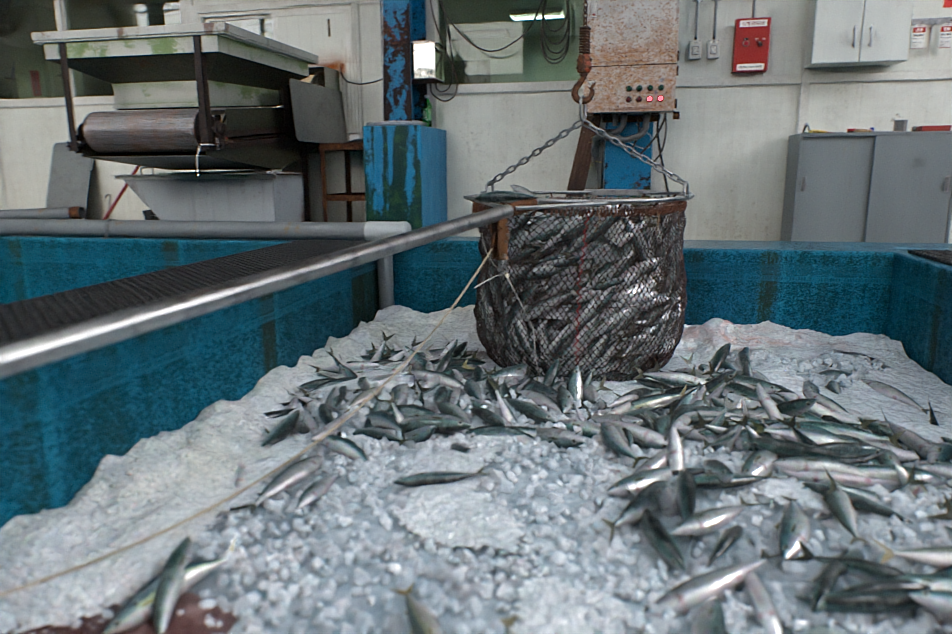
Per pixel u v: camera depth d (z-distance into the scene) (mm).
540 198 2739
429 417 2231
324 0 5358
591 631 1295
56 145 6104
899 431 2229
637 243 2789
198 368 2300
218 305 1422
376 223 4050
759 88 4852
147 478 1826
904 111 4691
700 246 3759
